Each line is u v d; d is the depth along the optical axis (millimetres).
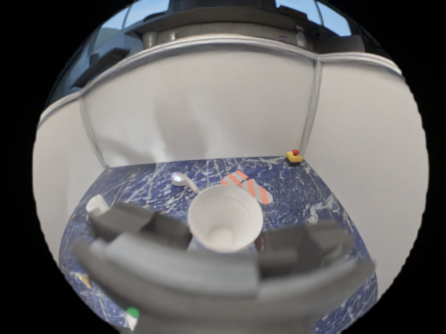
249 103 500
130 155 599
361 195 282
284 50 333
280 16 389
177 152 626
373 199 225
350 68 207
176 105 476
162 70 365
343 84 279
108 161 598
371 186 239
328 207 381
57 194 186
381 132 180
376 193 215
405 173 98
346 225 302
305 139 595
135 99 418
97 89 312
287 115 540
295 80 428
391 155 153
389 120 135
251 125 568
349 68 212
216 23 579
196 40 290
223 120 544
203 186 496
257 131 589
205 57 359
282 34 640
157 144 583
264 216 379
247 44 325
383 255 113
